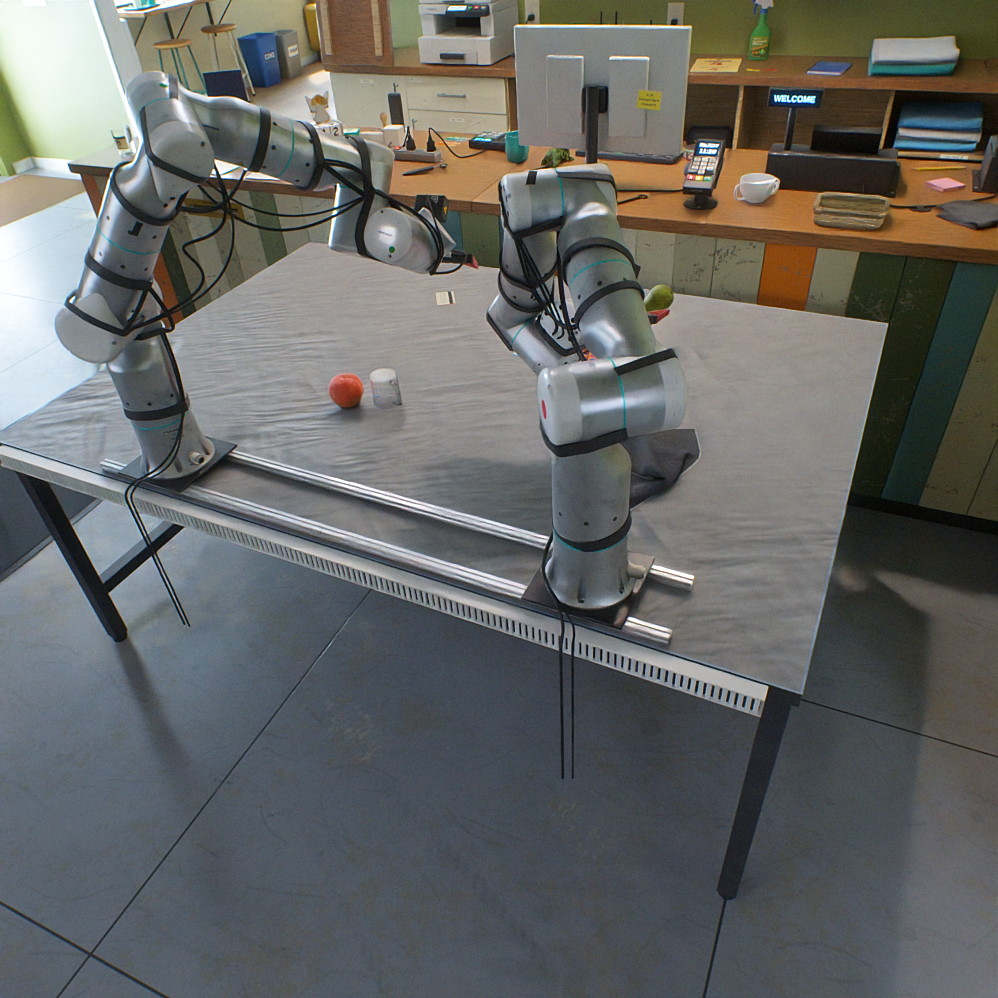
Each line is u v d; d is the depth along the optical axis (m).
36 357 3.862
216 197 2.975
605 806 1.884
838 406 1.805
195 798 1.964
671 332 2.123
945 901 1.673
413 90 4.307
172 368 1.609
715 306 2.225
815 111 3.960
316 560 1.541
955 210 2.187
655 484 1.585
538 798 1.910
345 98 4.500
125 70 5.611
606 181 1.281
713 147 2.302
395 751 2.034
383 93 4.388
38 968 1.677
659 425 1.144
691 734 2.021
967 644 2.189
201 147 1.222
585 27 2.315
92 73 5.683
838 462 1.646
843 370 1.923
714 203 2.361
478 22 4.285
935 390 2.307
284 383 2.035
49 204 5.699
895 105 3.808
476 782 1.953
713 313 2.193
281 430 1.866
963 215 2.163
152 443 1.656
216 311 2.395
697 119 4.205
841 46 3.774
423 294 2.401
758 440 1.723
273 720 2.131
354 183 1.502
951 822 1.804
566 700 2.124
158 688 2.238
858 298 2.240
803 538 1.476
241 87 3.346
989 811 1.819
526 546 1.504
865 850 1.766
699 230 2.278
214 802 1.953
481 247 2.638
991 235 2.073
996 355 2.179
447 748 2.032
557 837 1.832
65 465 1.812
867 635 2.234
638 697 2.118
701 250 2.342
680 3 3.932
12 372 3.756
